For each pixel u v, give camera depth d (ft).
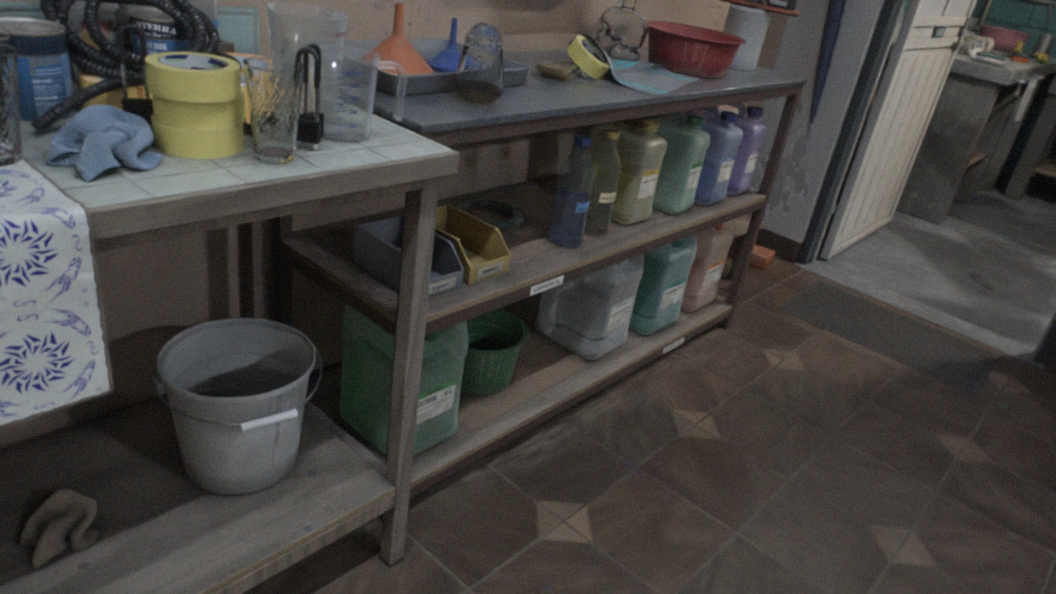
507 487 5.749
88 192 2.629
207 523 4.120
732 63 7.273
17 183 2.594
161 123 3.035
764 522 5.850
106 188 2.682
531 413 6.110
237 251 5.155
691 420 6.923
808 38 9.884
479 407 6.067
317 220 5.556
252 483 4.317
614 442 6.452
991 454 7.199
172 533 4.023
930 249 12.320
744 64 7.261
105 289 4.573
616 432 6.583
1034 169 15.837
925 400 7.919
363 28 5.183
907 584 5.497
